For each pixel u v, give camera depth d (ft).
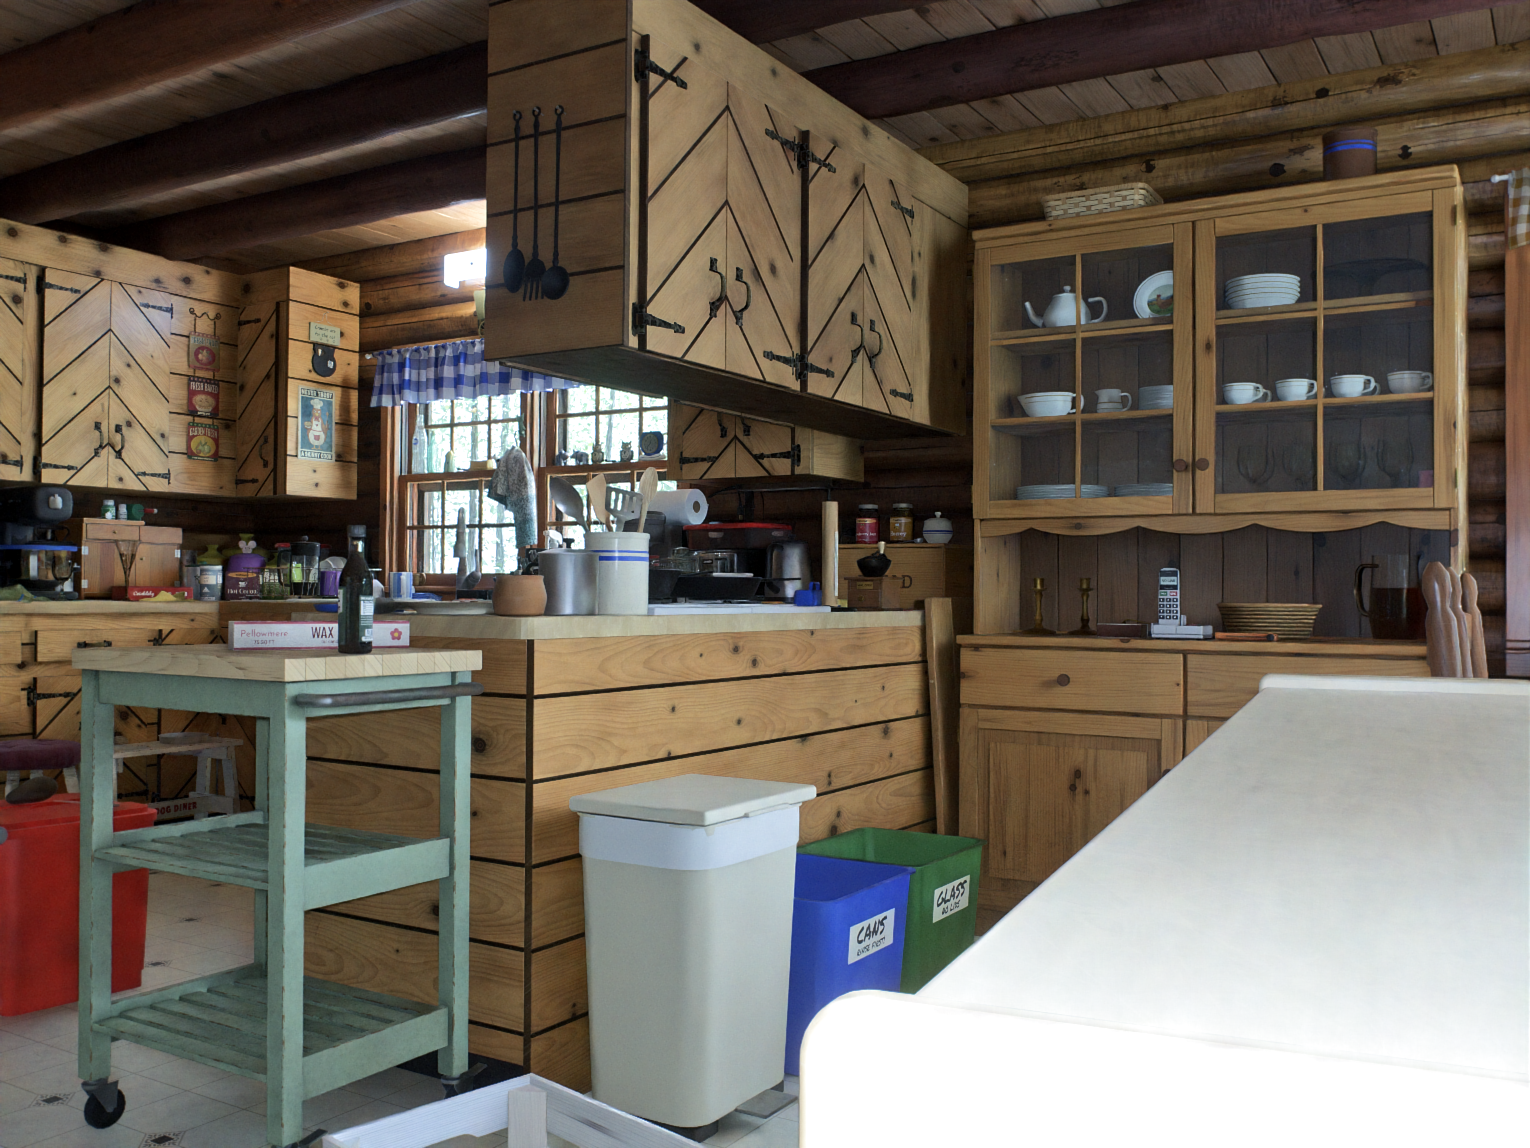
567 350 9.168
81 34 11.117
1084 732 11.712
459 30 11.401
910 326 12.598
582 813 7.888
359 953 8.720
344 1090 8.391
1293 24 10.030
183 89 12.762
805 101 11.038
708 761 9.557
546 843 8.070
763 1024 8.073
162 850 7.649
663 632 9.083
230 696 7.050
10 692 14.665
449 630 8.256
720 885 7.617
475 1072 7.982
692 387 10.805
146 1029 7.514
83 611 15.374
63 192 14.729
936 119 13.469
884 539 14.407
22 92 11.723
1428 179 10.628
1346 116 12.144
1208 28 10.300
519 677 8.042
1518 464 11.246
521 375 16.738
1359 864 1.481
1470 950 1.119
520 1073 8.249
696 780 8.614
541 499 17.045
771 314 10.456
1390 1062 0.715
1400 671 10.410
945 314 13.469
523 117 9.407
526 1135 6.095
